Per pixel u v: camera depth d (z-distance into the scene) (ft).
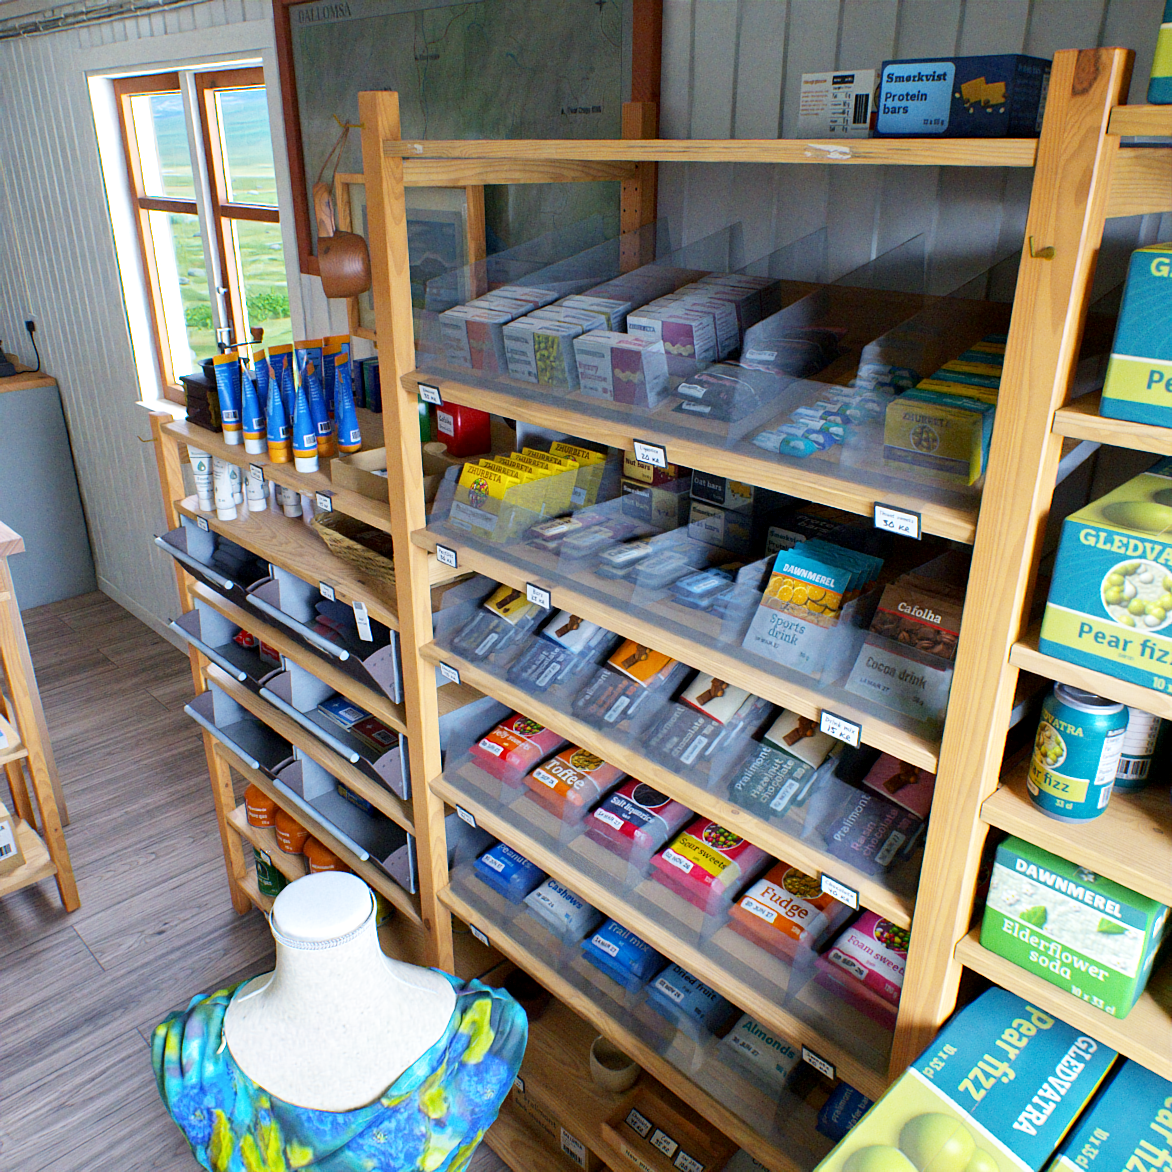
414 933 6.664
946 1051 3.182
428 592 4.996
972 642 2.838
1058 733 2.788
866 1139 2.900
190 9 8.258
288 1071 4.382
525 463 4.757
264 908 7.796
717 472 3.357
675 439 3.514
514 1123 6.122
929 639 3.258
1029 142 2.383
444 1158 4.501
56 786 9.154
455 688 5.748
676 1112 5.189
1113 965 2.857
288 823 7.336
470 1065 4.500
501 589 5.125
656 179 5.314
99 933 8.054
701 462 3.389
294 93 7.428
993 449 2.642
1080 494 4.218
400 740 5.473
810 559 3.610
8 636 7.334
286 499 6.517
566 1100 5.385
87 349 12.106
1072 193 2.340
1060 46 3.817
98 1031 7.164
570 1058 5.633
